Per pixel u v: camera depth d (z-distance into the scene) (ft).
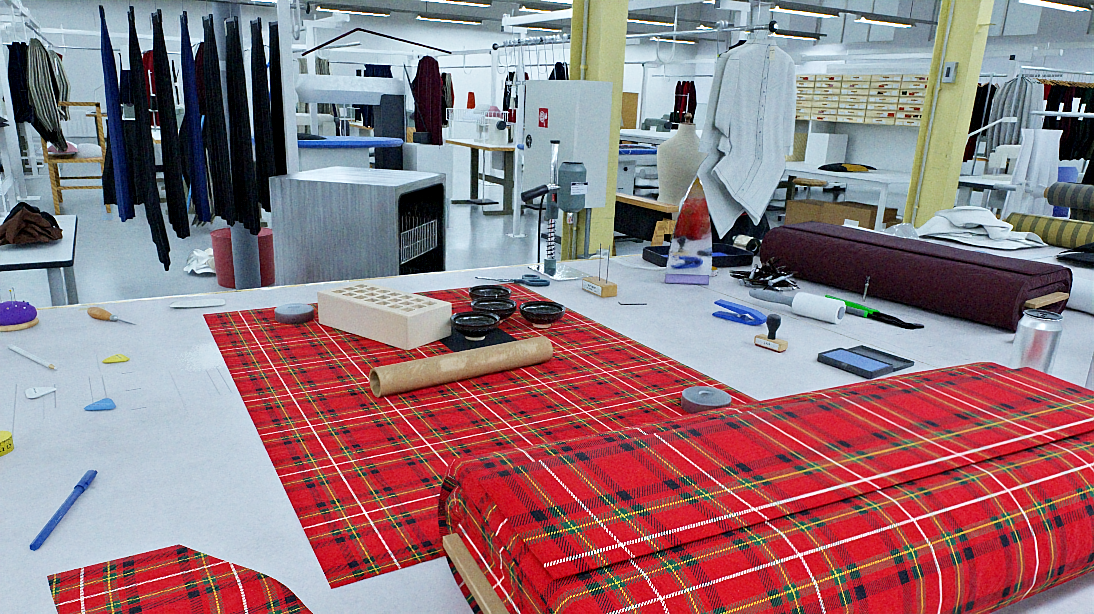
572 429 3.457
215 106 12.193
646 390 3.953
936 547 1.957
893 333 5.143
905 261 5.738
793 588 1.749
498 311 4.850
